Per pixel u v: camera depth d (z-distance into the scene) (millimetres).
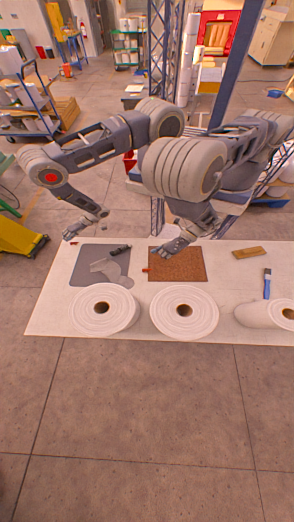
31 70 2334
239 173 486
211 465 962
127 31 4926
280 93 3881
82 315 486
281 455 977
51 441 1026
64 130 3286
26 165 410
